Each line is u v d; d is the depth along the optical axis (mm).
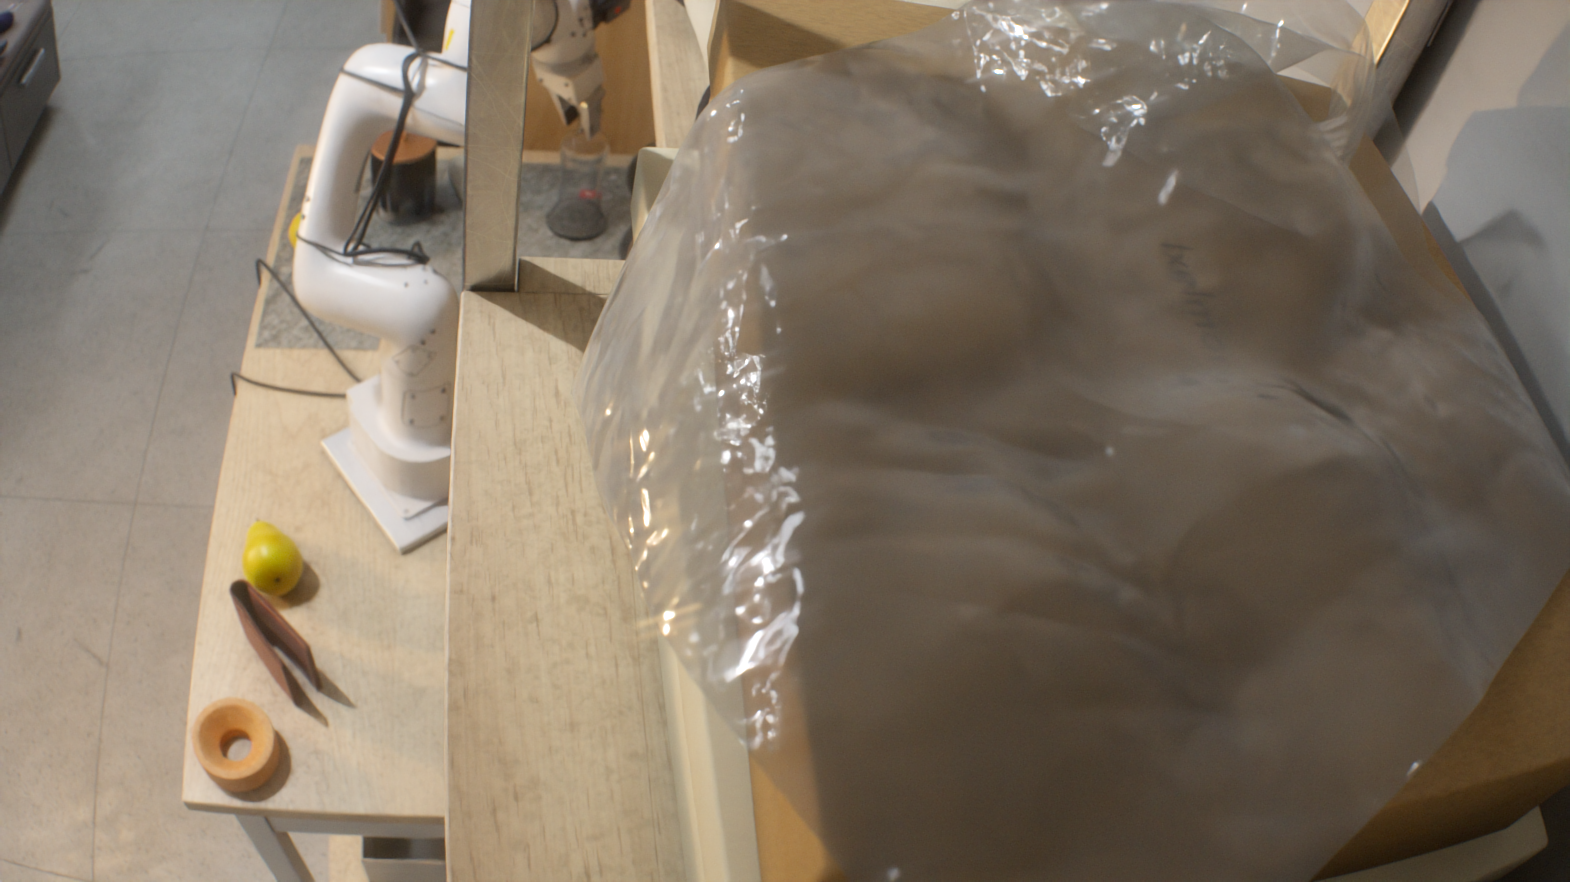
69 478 2036
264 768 994
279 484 1229
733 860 259
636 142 1771
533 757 349
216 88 2881
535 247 1547
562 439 430
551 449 426
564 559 397
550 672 369
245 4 3162
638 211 412
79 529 1973
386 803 1032
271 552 1102
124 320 2318
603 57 1640
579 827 337
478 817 332
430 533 1225
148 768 1724
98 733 1732
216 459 2158
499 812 334
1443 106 428
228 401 2252
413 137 1463
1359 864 276
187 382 2257
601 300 479
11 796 1586
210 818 1704
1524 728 237
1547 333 375
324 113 2890
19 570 1875
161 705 1806
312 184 1040
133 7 3075
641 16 1596
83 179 2564
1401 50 429
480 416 428
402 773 1055
